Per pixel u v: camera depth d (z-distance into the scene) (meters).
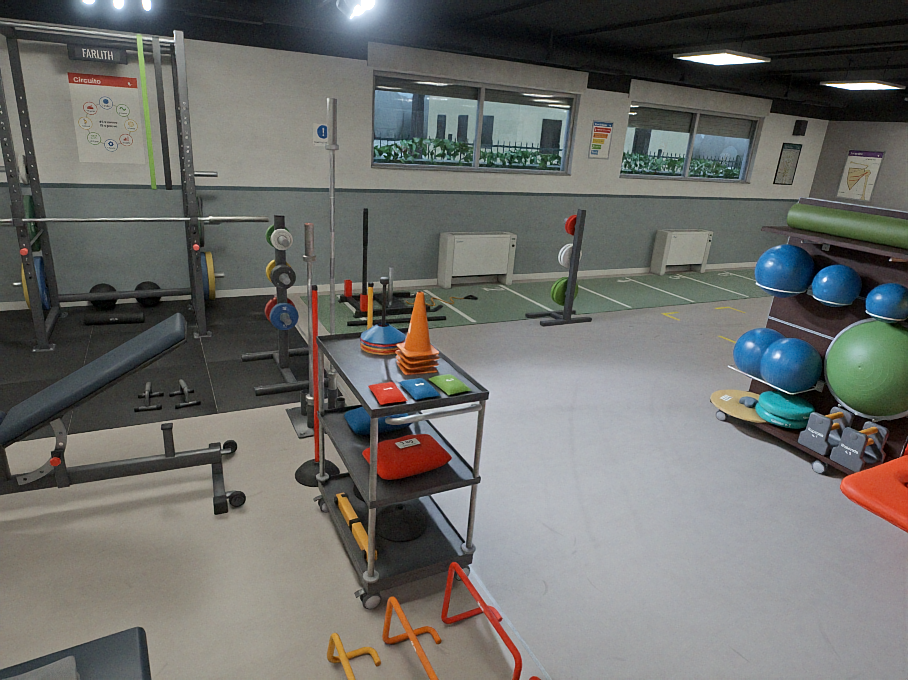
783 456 3.493
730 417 3.958
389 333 2.378
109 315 4.773
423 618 2.146
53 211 4.878
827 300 3.337
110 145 4.903
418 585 2.301
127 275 5.299
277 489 2.833
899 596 2.418
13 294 4.946
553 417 3.775
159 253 5.359
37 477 2.472
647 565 2.502
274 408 3.623
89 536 2.425
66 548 2.349
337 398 3.469
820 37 5.295
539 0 4.683
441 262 6.623
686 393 4.295
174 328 2.452
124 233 5.175
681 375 4.629
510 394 4.065
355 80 5.628
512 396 4.036
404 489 2.083
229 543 2.450
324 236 6.010
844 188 8.884
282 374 4.044
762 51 6.267
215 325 4.958
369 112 5.792
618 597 2.313
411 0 5.100
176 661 1.901
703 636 2.153
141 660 1.411
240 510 2.661
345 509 2.443
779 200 9.096
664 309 6.476
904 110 8.065
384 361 2.289
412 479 2.146
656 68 6.693
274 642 2.000
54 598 2.105
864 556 2.652
